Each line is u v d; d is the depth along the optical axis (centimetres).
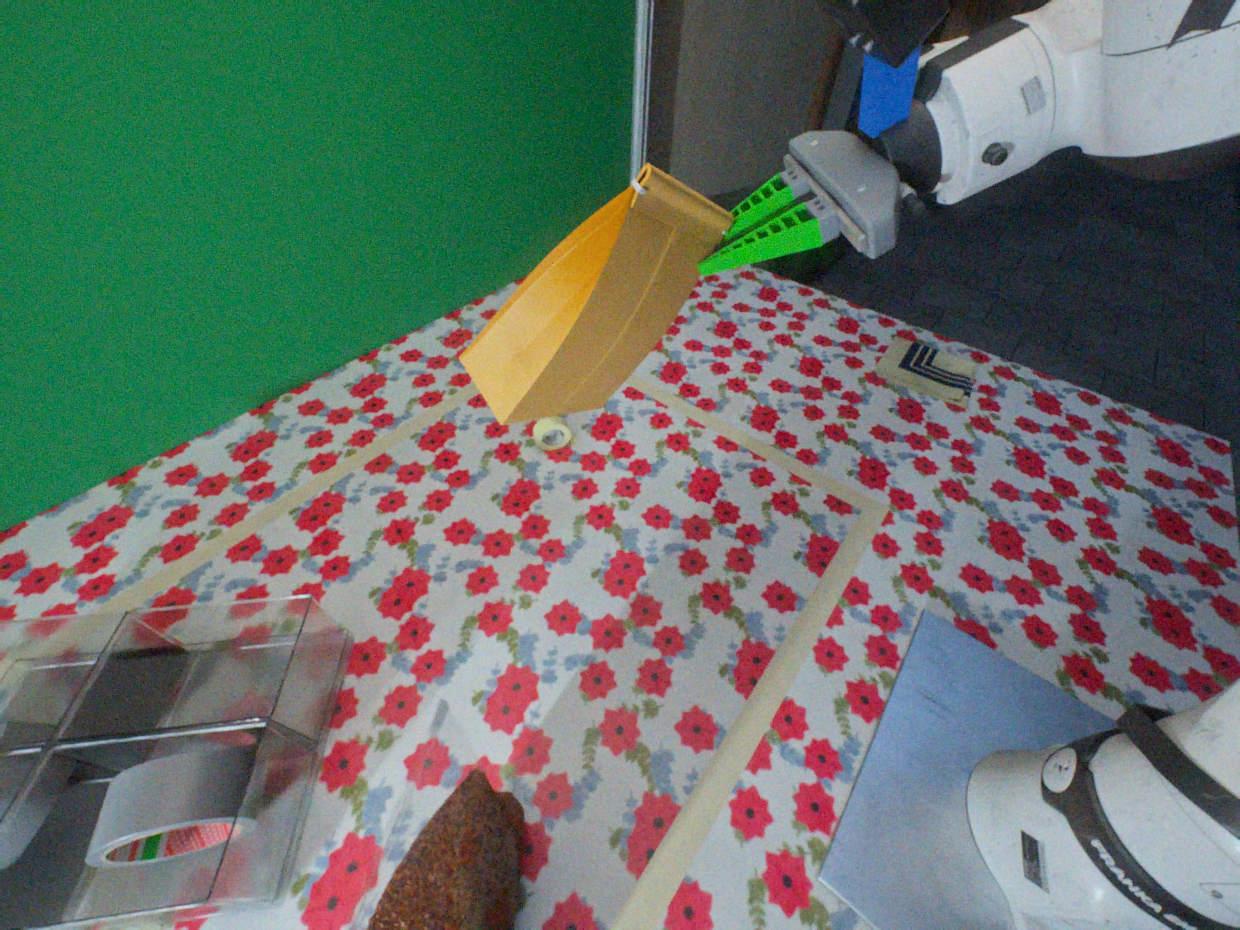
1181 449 82.3
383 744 48.6
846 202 31.1
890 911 41.0
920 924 40.5
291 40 61.9
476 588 60.2
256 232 68.6
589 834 44.5
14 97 48.1
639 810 45.8
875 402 87.3
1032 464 78.5
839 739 50.6
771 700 52.8
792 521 69.0
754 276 117.1
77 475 65.9
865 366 94.5
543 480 72.1
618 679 53.7
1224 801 28.2
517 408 34.9
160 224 60.6
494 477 72.1
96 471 67.3
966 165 30.5
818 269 296.1
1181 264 337.3
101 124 53.1
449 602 58.8
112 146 54.5
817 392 88.5
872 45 26.8
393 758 47.8
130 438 68.6
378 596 59.0
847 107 193.1
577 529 66.6
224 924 39.6
